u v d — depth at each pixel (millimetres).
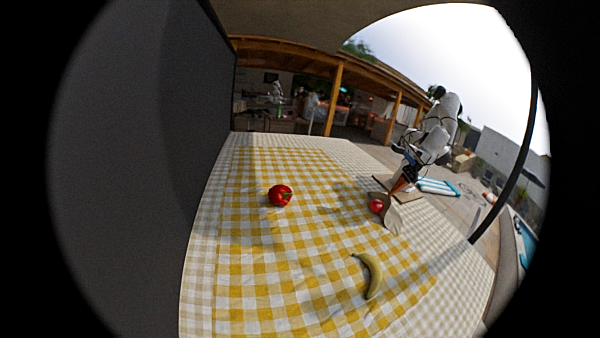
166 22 125
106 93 68
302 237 466
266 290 287
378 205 581
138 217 152
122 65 78
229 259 344
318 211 592
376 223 557
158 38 130
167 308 130
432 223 559
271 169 835
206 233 400
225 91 895
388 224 552
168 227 252
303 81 6056
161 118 231
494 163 4159
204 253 336
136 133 154
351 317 228
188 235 358
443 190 2238
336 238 476
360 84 6701
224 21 1399
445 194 2229
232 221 472
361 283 321
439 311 163
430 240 456
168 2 91
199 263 303
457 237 445
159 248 194
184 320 147
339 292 298
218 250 360
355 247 444
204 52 378
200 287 243
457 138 7302
